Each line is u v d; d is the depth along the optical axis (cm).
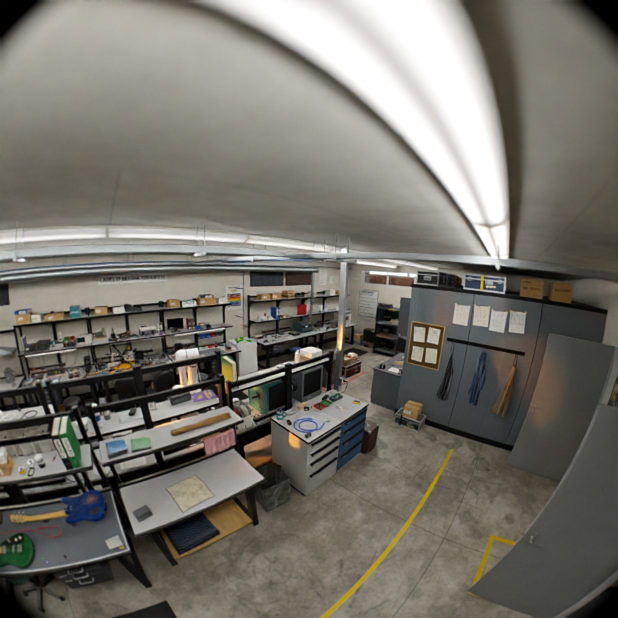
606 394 153.3
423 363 389.0
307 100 36.1
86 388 362.1
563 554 51.5
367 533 188.3
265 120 43.1
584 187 38.2
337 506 228.4
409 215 121.8
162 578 109.1
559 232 87.1
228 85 30.1
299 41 17.2
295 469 246.2
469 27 12.7
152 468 174.3
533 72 14.9
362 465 298.7
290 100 36.1
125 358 391.8
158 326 456.4
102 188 67.1
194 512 137.9
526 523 145.8
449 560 136.9
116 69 18.4
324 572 144.0
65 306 323.3
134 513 115.2
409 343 404.7
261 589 122.1
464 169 43.4
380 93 25.4
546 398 219.2
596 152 22.7
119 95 24.9
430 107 25.6
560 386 204.9
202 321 550.5
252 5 11.0
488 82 20.3
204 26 15.9
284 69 27.2
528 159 39.3
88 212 92.6
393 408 442.5
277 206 121.1
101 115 28.3
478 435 321.2
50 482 99.4
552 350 216.2
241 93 32.9
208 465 193.9
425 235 176.2
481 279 315.3
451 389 356.4
